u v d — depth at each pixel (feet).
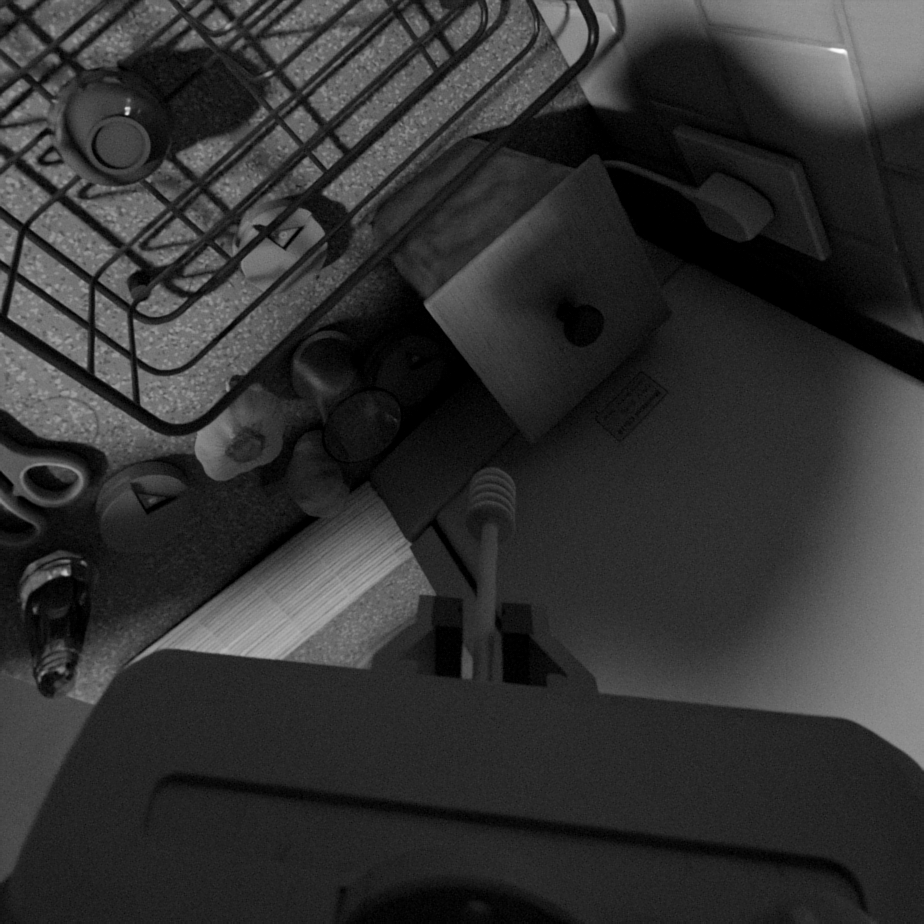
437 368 1.800
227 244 1.505
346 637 2.095
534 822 0.469
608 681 1.222
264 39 1.392
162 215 1.342
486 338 1.332
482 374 1.360
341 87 1.497
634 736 0.533
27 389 1.421
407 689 0.581
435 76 1.495
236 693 0.579
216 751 0.524
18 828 3.553
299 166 1.516
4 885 0.471
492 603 0.789
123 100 1.132
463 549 1.544
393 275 1.723
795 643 1.114
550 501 1.505
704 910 0.419
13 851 3.478
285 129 1.403
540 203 1.286
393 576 2.095
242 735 0.538
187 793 0.499
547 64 1.711
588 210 1.335
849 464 1.239
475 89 1.645
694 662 1.171
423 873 0.397
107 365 1.478
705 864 0.446
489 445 1.688
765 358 1.453
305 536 1.841
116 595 1.684
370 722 0.549
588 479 1.491
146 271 1.447
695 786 0.491
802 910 0.234
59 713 3.917
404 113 1.585
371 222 1.632
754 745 0.524
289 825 0.474
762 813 0.471
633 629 1.254
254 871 0.436
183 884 0.428
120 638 1.733
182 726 0.547
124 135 1.128
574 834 0.465
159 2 1.286
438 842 0.462
